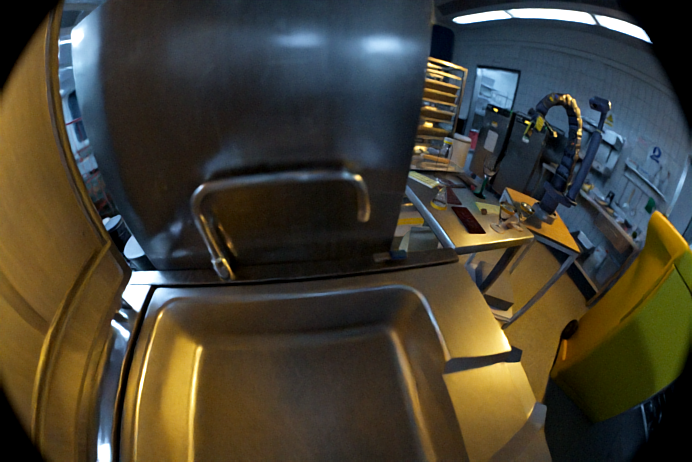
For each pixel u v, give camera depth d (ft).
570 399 2.045
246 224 1.265
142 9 0.280
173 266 1.401
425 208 2.432
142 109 0.647
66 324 0.421
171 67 0.570
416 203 2.643
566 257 5.710
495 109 6.989
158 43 0.458
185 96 0.692
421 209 2.529
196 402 1.159
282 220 1.291
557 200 2.160
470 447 0.664
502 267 2.593
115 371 0.708
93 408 0.436
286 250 1.470
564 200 2.083
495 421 0.747
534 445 0.471
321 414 1.255
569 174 1.970
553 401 2.219
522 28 4.507
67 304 0.470
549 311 4.041
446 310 1.257
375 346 1.699
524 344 3.490
